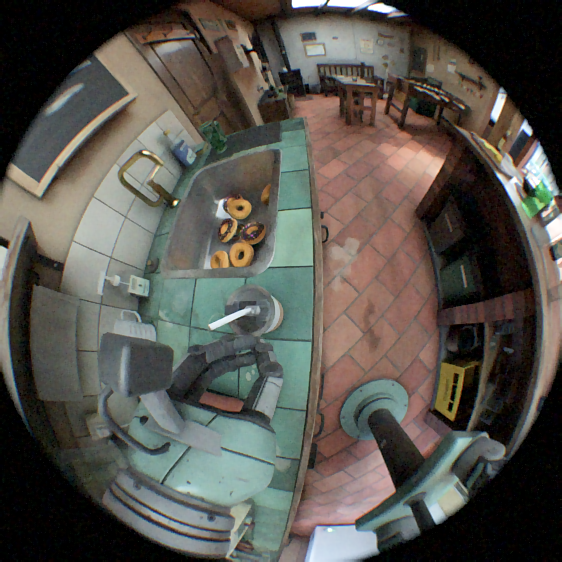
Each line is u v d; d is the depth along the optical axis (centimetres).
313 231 35.4
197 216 59.4
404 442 35.8
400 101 174.5
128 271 41.2
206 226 65.1
